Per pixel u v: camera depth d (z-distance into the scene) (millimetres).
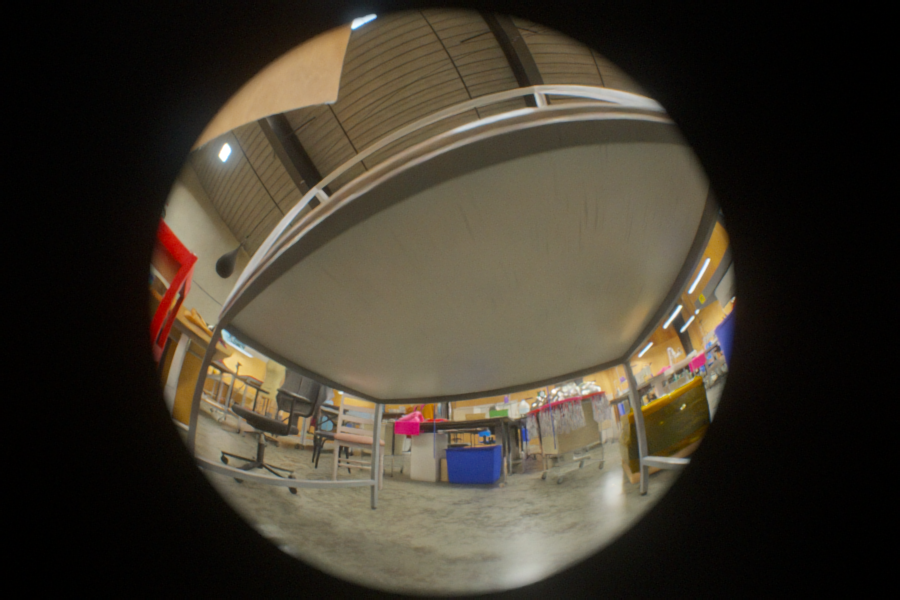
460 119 3649
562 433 1361
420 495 1251
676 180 153
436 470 1917
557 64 2117
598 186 213
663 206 203
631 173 181
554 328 524
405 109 3476
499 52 2196
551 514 603
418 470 1947
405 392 1074
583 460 1392
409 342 575
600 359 786
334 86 321
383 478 1784
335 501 804
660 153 134
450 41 2078
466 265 348
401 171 193
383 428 2341
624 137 124
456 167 190
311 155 4116
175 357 378
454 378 848
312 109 3133
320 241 259
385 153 4300
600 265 334
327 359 718
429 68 2696
